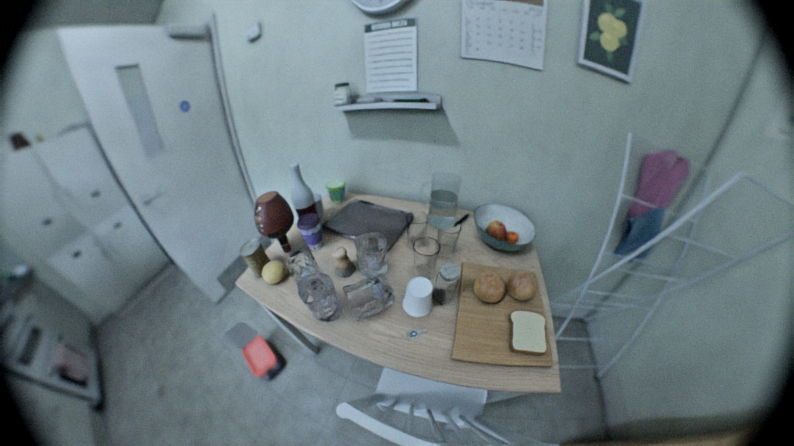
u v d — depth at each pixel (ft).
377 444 1.813
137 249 2.952
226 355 2.647
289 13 1.662
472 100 1.918
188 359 2.268
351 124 2.599
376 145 2.684
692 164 0.821
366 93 2.260
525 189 2.284
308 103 2.566
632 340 1.575
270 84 2.497
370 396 1.177
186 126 2.333
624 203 1.663
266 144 3.337
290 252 2.062
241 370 2.487
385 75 2.031
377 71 2.022
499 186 2.413
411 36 1.639
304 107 2.626
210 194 3.318
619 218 1.801
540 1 0.916
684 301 0.879
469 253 2.018
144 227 3.177
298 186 1.901
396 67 1.932
